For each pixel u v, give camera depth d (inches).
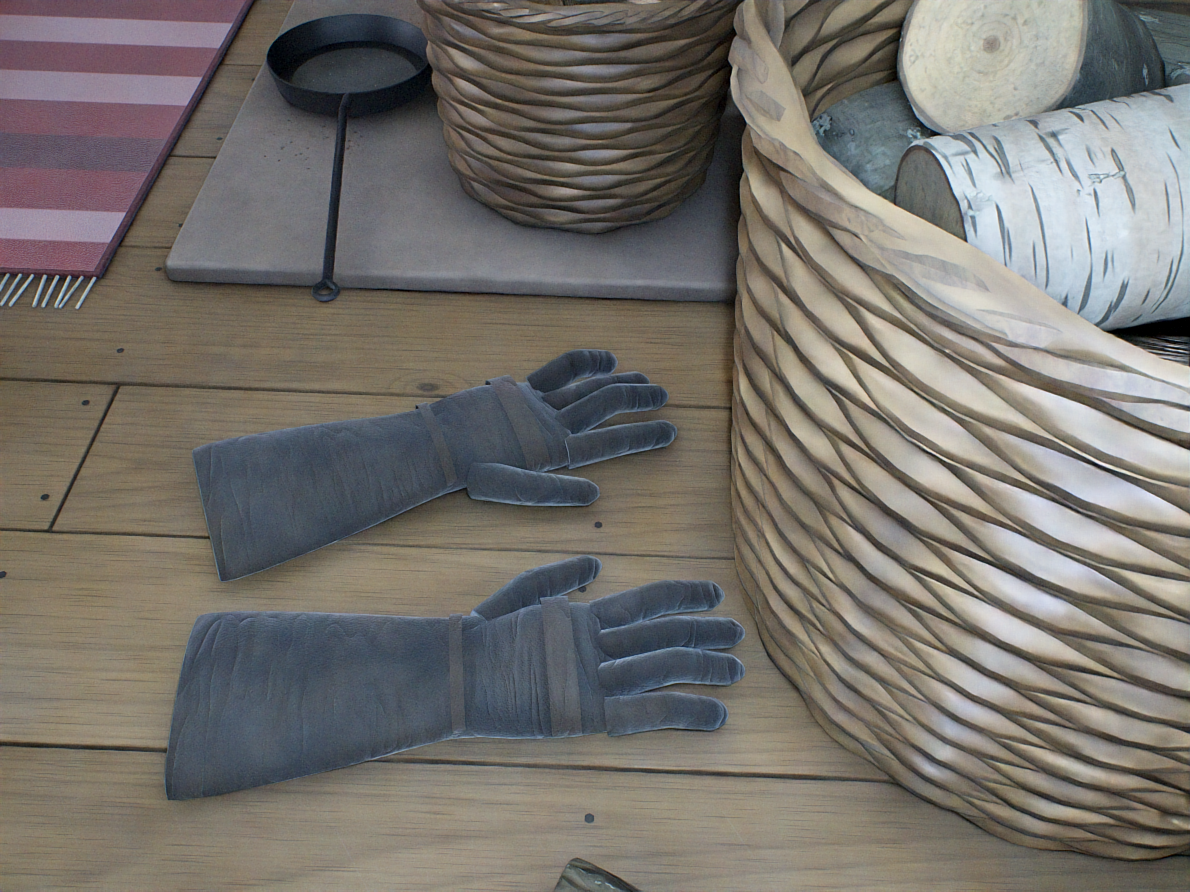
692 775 25.62
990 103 18.23
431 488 30.41
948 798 24.43
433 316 36.78
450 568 29.58
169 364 34.85
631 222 38.52
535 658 26.16
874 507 19.81
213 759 24.55
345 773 25.44
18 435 32.61
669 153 36.80
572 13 31.72
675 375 35.07
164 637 27.87
